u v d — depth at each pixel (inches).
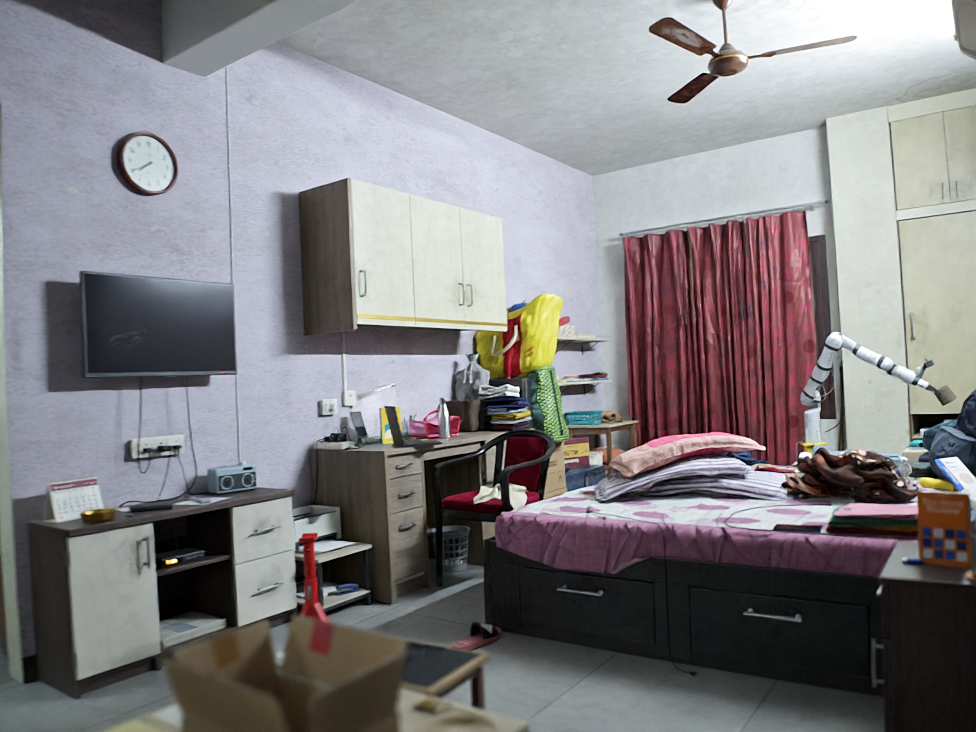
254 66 147.46
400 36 153.12
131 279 119.08
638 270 254.72
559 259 246.09
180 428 130.55
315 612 108.95
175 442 128.53
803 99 198.94
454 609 136.68
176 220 131.82
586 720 88.91
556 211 246.16
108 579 104.51
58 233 114.43
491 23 149.43
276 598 128.75
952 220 196.55
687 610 104.04
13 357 108.12
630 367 256.53
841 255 213.66
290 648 47.75
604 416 243.37
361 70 168.93
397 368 178.36
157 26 129.90
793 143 227.96
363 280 149.00
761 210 229.07
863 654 90.43
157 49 129.79
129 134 124.94
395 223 157.73
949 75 183.56
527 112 201.61
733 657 100.66
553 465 194.28
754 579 98.46
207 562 119.01
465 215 178.54
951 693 69.14
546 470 154.52
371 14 143.08
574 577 114.69
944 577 70.83
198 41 123.83
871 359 166.42
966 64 176.57
